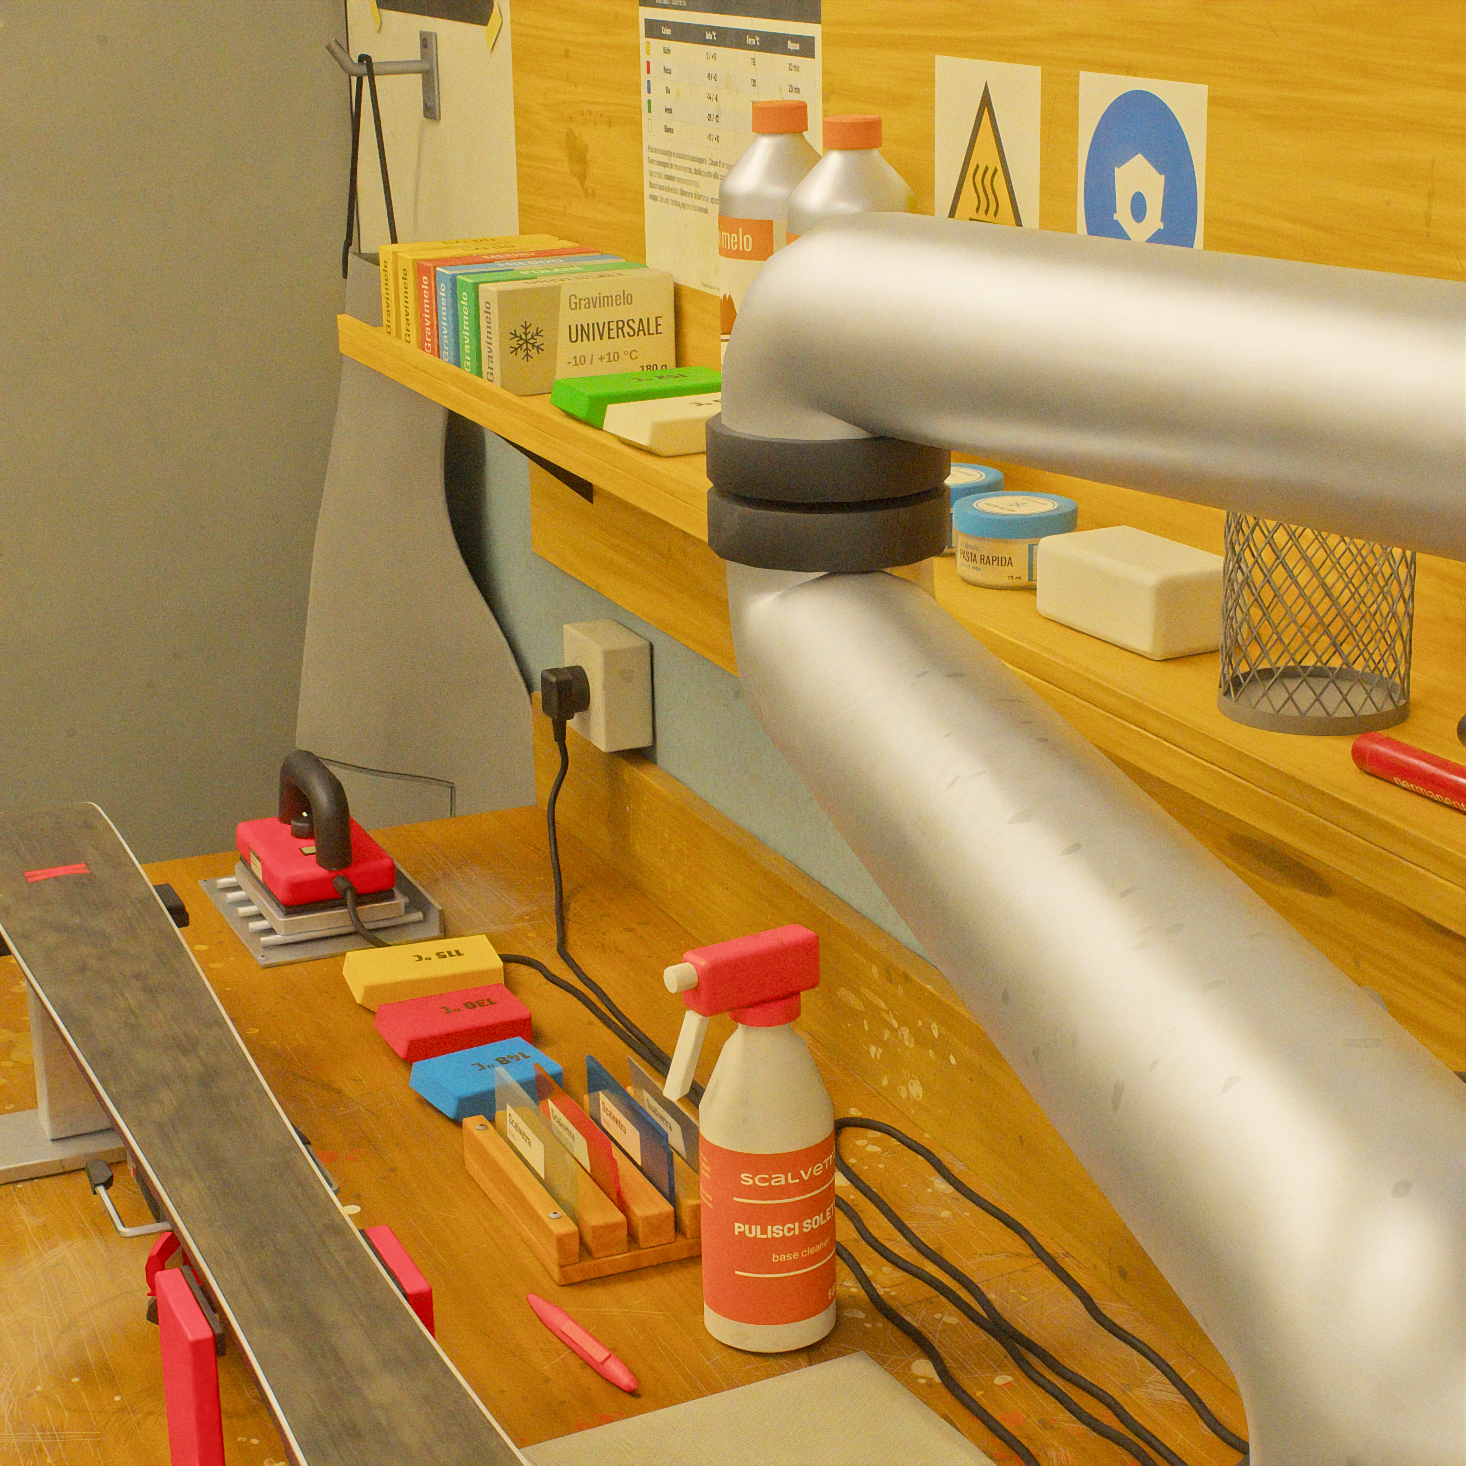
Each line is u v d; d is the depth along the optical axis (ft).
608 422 5.811
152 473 8.975
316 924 6.895
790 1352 4.986
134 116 8.663
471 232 8.006
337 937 6.934
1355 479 2.668
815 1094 4.892
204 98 8.733
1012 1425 4.740
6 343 8.688
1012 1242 5.366
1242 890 2.381
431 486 8.098
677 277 6.496
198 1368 4.064
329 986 6.665
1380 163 4.022
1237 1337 1.898
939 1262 5.263
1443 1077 2.006
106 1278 5.300
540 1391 4.875
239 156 8.822
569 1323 5.011
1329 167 4.135
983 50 5.037
